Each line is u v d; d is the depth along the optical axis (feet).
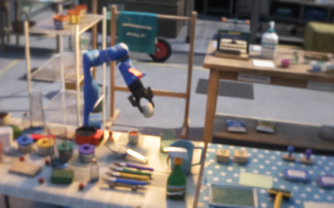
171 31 22.345
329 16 27.034
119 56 7.016
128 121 13.284
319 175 6.527
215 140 12.455
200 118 13.760
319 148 11.146
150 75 17.146
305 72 10.212
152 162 6.675
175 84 16.386
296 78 10.171
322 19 27.712
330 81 10.055
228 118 12.455
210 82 10.682
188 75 12.260
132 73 6.994
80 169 6.364
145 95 7.112
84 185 5.992
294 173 6.445
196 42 22.027
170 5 21.830
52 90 15.216
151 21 11.829
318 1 20.893
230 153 7.055
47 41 20.936
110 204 5.660
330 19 28.768
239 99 15.380
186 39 21.633
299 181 6.355
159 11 22.039
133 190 5.936
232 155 6.998
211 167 6.629
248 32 10.751
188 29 21.444
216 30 24.684
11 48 19.659
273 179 6.385
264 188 6.155
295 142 11.287
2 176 6.027
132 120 13.363
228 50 11.165
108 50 6.999
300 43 23.323
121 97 14.966
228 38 23.178
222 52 10.963
